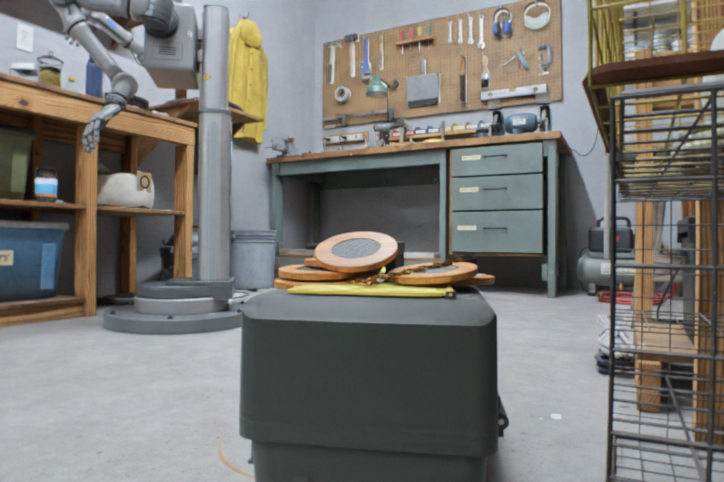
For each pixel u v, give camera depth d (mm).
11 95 1616
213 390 980
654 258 1649
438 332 448
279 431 469
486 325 443
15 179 1711
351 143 3943
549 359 1256
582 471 633
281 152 3743
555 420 822
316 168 3383
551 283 2637
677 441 197
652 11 2803
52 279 1822
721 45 420
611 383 209
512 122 2984
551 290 2637
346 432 459
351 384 459
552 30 3188
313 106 4116
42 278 1789
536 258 3258
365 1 3899
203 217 1733
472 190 2829
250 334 477
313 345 466
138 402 896
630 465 647
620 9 620
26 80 1651
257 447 486
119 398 916
